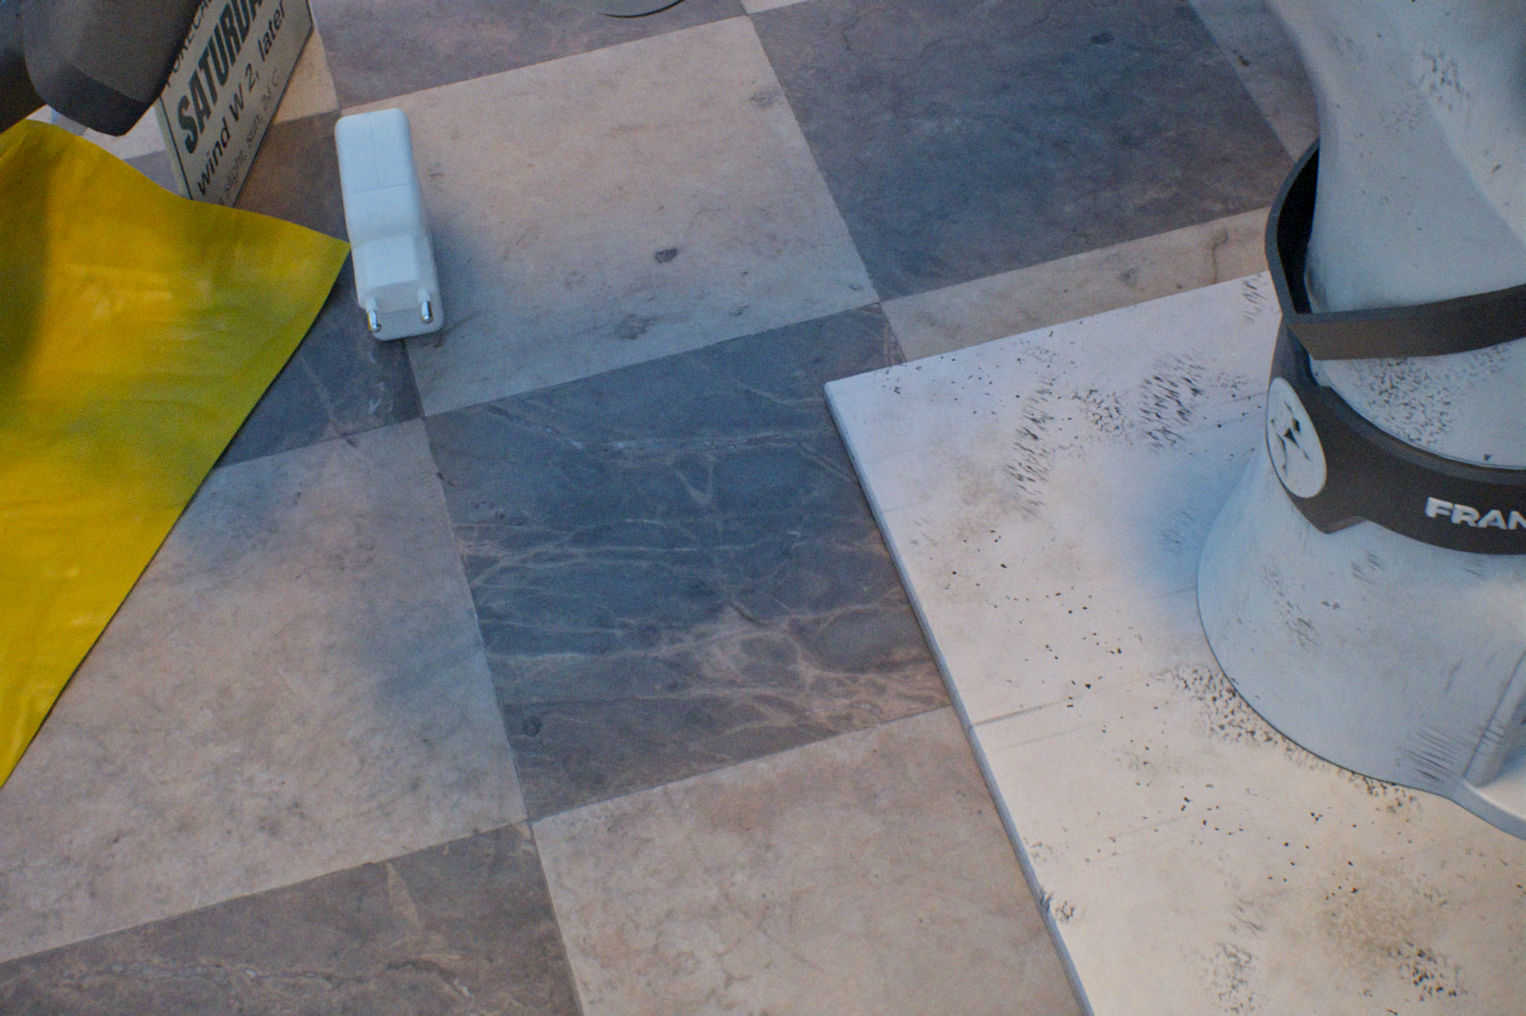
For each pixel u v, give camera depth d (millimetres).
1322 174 655
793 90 1006
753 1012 732
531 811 784
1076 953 728
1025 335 894
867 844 768
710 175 976
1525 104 583
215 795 796
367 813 787
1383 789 758
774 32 1031
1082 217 946
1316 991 714
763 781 786
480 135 1000
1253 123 975
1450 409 653
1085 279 924
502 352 919
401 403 905
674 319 924
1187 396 870
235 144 972
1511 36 565
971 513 841
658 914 756
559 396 902
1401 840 746
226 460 892
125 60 671
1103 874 745
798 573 840
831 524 854
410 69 1031
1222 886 739
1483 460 662
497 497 872
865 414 874
